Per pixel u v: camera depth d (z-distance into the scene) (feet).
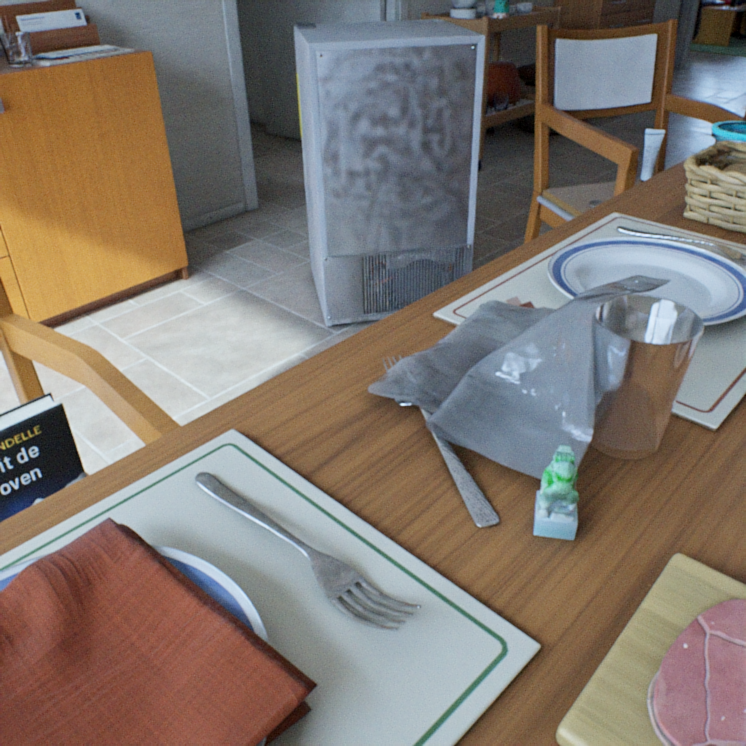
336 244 6.808
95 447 5.723
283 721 1.069
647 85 6.406
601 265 2.501
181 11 8.581
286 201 10.810
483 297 2.366
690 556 1.399
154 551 1.316
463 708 1.121
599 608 1.299
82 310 7.740
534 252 2.722
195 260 8.947
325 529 1.469
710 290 2.320
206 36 8.957
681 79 18.885
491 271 2.581
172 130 9.106
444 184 6.672
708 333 2.127
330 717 1.113
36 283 7.027
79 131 6.778
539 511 1.427
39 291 7.081
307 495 1.559
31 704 1.101
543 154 6.309
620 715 1.072
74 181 6.928
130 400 2.384
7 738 1.052
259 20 13.233
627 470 1.627
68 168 6.835
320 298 7.593
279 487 1.584
